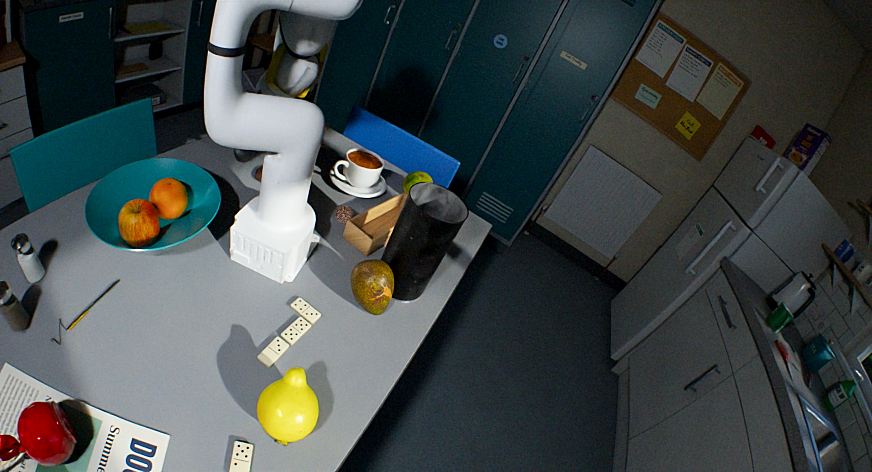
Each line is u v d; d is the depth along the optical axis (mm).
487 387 1400
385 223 777
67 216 442
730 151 1645
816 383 718
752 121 1495
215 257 540
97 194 443
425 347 1452
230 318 473
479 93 1761
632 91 1794
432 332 1528
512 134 1787
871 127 805
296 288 565
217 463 318
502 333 1674
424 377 1336
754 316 877
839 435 513
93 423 267
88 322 352
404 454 1062
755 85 1396
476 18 1578
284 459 358
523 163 1833
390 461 1026
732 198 1326
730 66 1424
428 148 1038
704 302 1264
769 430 589
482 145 1887
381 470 991
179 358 392
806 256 1018
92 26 1090
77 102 1245
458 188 2069
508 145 1824
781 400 585
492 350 1569
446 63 1756
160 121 1896
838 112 1099
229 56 341
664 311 1495
